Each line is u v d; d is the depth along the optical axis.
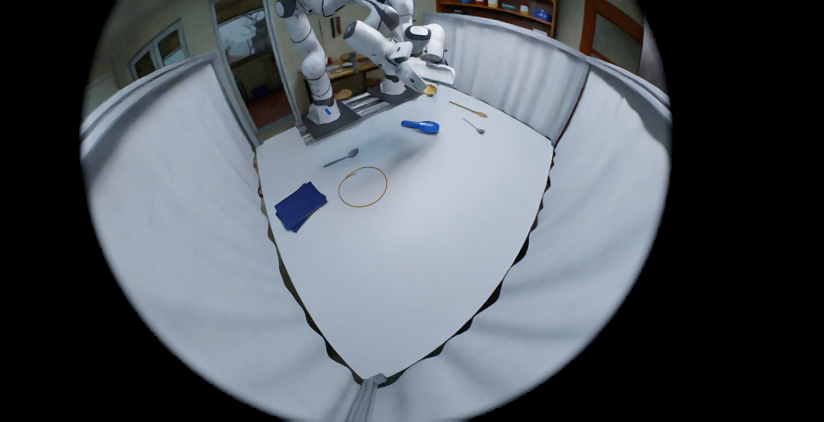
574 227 0.180
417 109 1.078
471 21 0.892
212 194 0.291
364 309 0.317
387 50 0.450
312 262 0.431
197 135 0.301
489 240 0.431
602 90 0.211
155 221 0.076
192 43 1.061
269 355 0.073
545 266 0.181
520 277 0.243
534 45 0.624
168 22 0.605
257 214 0.481
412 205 0.581
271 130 2.447
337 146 0.854
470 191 0.594
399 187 0.647
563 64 0.504
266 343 0.099
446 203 0.571
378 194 0.629
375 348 0.213
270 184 0.679
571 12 0.502
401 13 0.660
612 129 0.134
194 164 0.253
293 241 0.484
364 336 0.247
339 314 0.302
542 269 0.184
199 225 0.183
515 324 0.106
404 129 0.925
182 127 0.228
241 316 0.111
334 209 0.587
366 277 0.397
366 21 0.461
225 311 0.091
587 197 0.179
